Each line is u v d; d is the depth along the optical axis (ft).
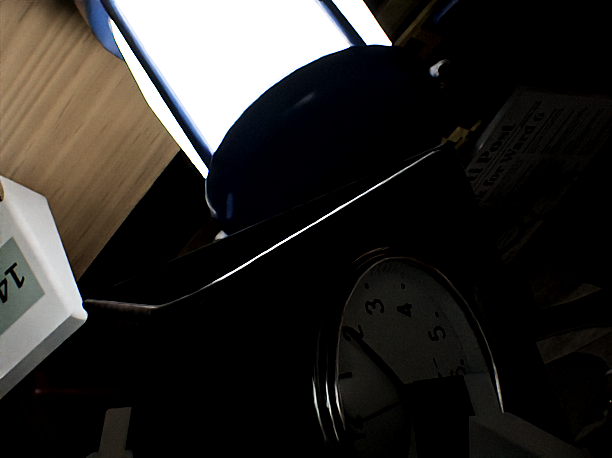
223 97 1.256
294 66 1.230
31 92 1.705
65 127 1.801
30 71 1.672
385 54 1.232
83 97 1.772
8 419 2.583
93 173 1.918
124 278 3.733
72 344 3.059
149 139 1.928
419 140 1.290
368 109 1.218
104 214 2.015
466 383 0.718
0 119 1.712
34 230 1.752
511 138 3.471
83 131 1.829
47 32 1.633
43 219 1.811
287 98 1.193
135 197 2.025
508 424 0.669
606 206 7.957
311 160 1.218
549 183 3.659
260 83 1.234
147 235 4.029
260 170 1.216
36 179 1.855
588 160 3.850
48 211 1.850
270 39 1.249
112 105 1.820
